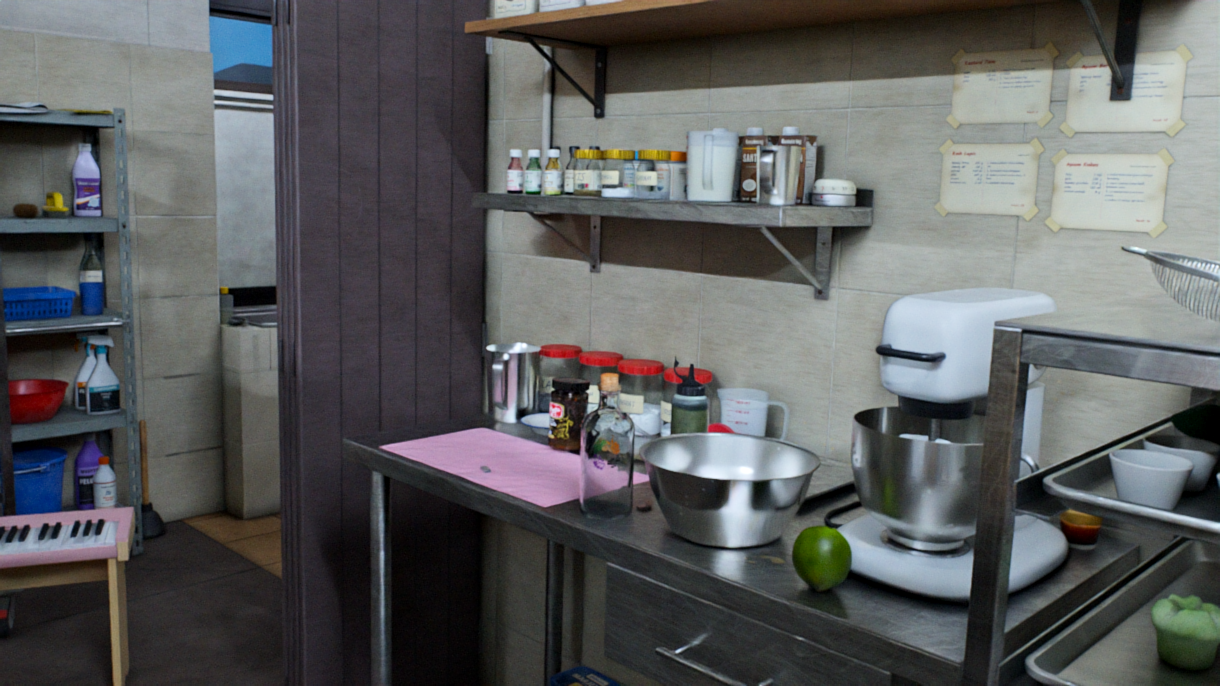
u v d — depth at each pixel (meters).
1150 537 1.437
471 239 2.365
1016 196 1.524
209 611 3.134
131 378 3.481
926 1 1.488
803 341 1.813
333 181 2.095
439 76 2.245
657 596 1.359
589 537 1.433
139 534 3.569
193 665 2.788
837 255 1.749
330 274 2.118
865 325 1.723
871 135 1.684
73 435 3.635
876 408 1.361
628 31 1.868
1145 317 0.925
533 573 2.396
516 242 2.336
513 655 2.477
